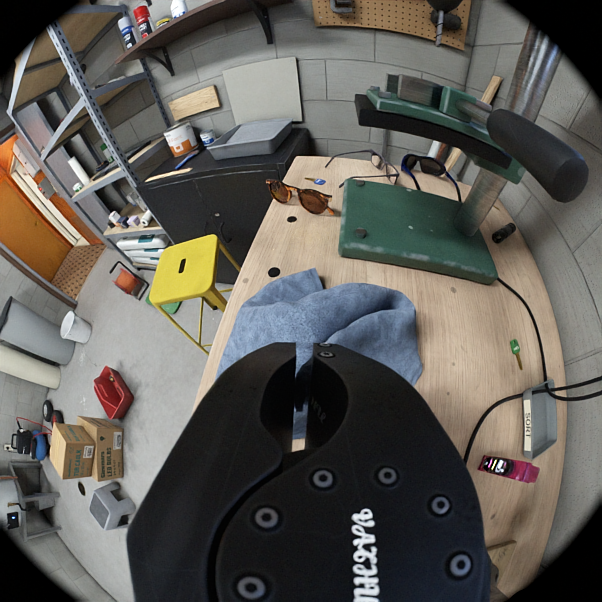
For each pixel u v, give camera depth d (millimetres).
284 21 268
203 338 1227
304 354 162
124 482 742
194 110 659
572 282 137
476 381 181
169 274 653
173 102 600
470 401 171
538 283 222
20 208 1031
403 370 192
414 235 261
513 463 79
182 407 1022
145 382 1108
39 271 1716
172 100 601
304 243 310
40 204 1374
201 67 456
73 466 456
